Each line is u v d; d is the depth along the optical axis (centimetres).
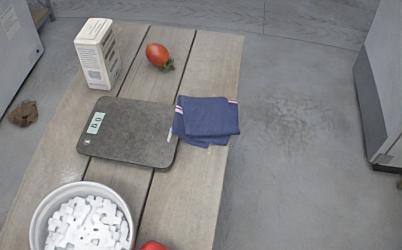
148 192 64.4
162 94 78.6
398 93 127.6
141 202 61.8
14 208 59.7
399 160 146.7
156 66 84.5
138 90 79.3
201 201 62.2
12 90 184.6
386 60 142.8
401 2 121.9
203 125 71.4
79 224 51.7
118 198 52.2
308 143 173.3
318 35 232.8
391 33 136.5
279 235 142.6
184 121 70.3
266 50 219.2
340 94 196.0
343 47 225.5
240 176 161.2
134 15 244.0
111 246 49.7
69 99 77.6
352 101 192.7
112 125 70.6
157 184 64.3
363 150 170.6
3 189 152.9
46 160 66.9
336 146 172.2
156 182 64.5
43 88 196.9
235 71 83.7
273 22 240.3
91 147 67.1
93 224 52.2
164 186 64.0
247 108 187.5
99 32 67.7
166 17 241.8
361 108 173.2
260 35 229.5
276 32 232.4
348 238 140.3
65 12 251.0
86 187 54.7
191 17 241.8
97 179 64.6
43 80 201.3
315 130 178.6
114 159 65.5
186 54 87.4
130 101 74.8
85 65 72.3
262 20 241.4
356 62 188.2
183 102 72.5
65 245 49.3
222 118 73.0
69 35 230.3
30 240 46.7
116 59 78.5
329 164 165.3
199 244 57.0
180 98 73.3
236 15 244.5
